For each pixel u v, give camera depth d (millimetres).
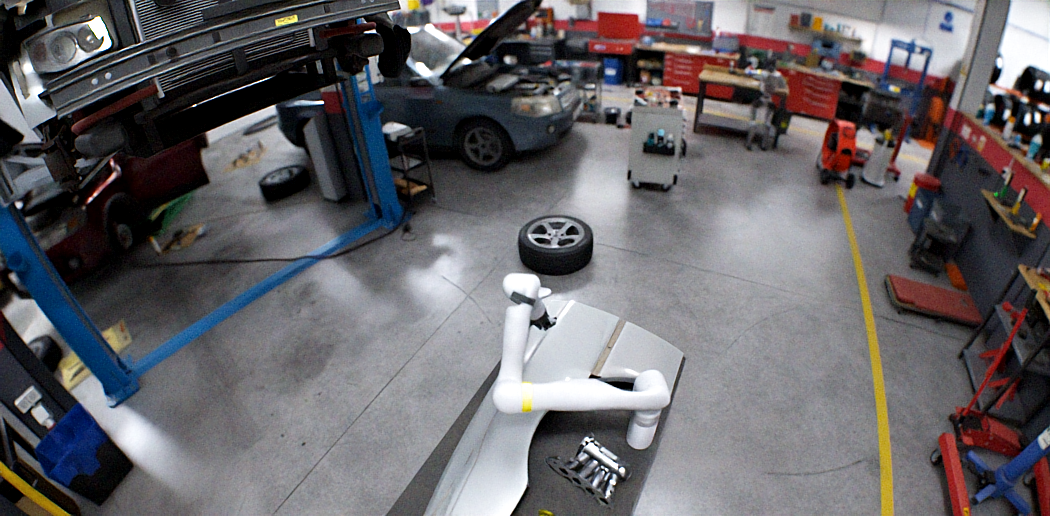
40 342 2572
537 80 5511
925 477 1809
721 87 7289
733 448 2153
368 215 4325
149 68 825
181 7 939
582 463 1301
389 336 2947
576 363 1527
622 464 1268
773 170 4981
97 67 718
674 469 2090
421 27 5255
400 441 2279
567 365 1517
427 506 1144
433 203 4490
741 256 3549
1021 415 1856
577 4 7980
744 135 5992
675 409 2391
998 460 1757
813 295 3104
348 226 4208
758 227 3915
